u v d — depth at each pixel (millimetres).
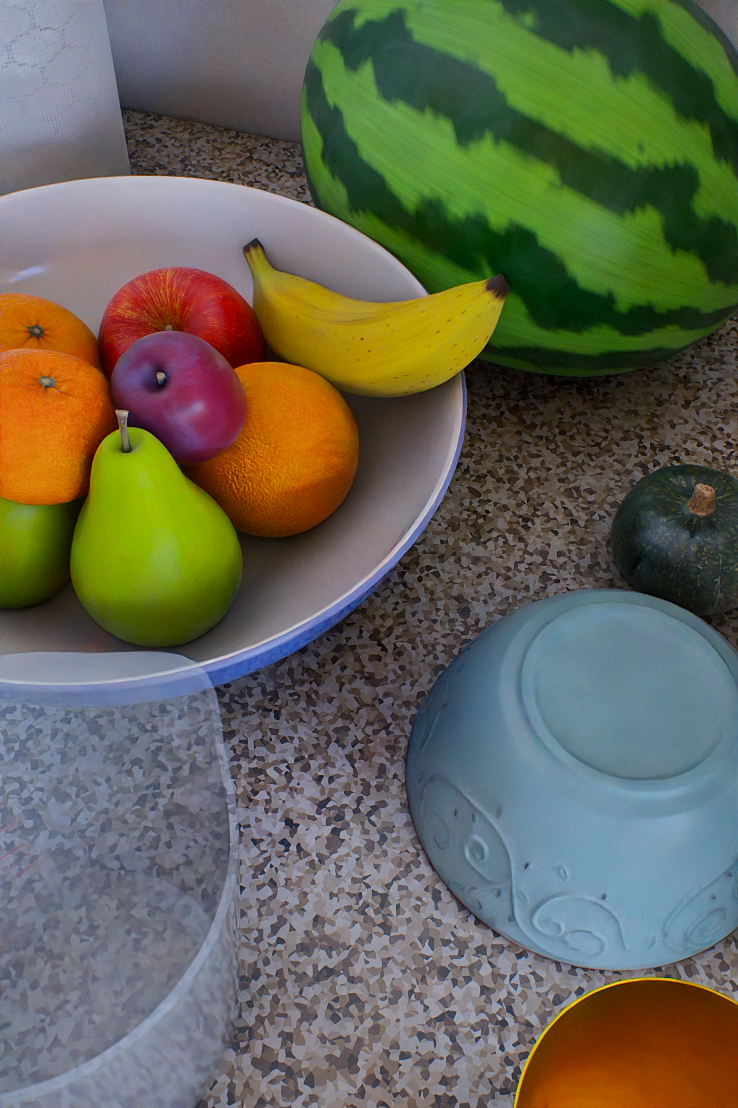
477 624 501
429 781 426
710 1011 265
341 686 480
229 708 472
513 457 562
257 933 415
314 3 649
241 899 423
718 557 469
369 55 486
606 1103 335
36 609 474
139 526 399
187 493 410
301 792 450
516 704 396
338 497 471
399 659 489
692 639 412
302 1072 387
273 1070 387
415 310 436
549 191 463
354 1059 390
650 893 384
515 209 469
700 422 580
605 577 518
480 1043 394
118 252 554
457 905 424
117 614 416
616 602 421
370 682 481
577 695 399
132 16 693
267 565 491
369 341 453
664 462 562
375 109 484
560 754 382
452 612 504
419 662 488
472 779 402
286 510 458
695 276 490
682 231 475
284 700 475
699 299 501
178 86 722
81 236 547
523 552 526
